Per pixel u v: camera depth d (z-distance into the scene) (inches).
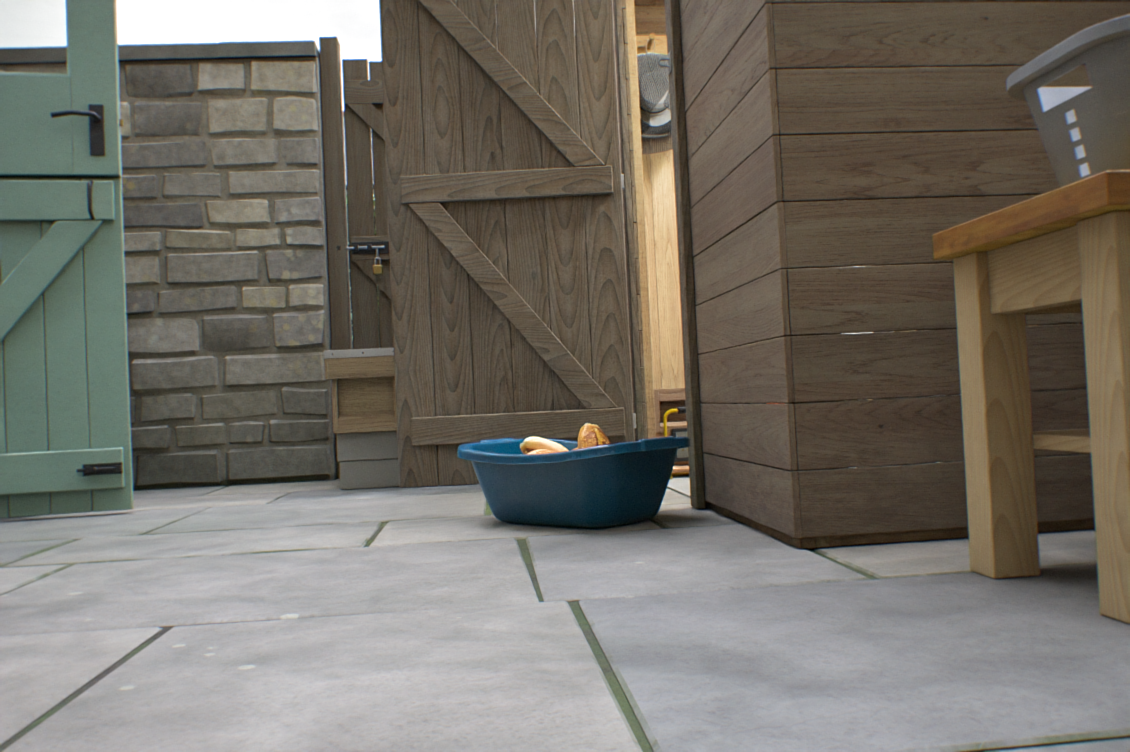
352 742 33.54
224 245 159.83
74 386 117.69
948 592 52.67
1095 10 71.99
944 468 69.98
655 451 86.32
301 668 43.54
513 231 128.29
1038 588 52.46
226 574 70.32
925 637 43.65
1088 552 62.39
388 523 97.00
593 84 128.58
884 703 34.91
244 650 47.34
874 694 35.99
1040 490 70.56
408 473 127.76
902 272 70.10
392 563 71.80
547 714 35.60
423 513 104.11
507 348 127.95
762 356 74.59
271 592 62.46
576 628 48.74
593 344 127.79
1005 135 71.09
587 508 84.11
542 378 127.79
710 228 88.53
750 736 32.28
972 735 31.28
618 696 38.01
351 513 107.60
